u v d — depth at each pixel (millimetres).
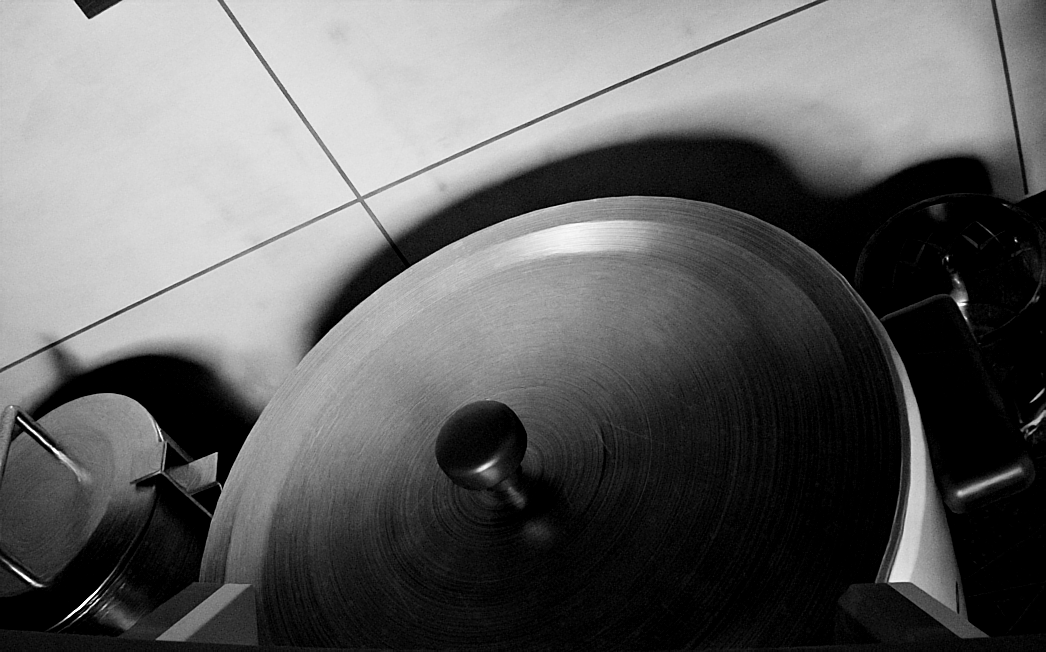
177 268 543
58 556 458
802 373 344
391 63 481
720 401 348
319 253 548
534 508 351
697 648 300
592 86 501
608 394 368
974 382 357
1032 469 335
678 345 369
